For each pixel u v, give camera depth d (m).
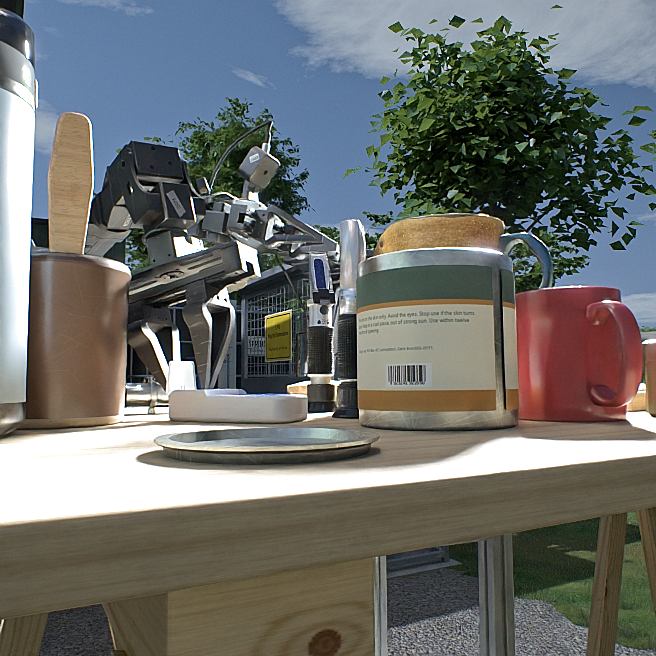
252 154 0.834
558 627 1.930
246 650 0.178
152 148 0.536
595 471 0.227
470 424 0.365
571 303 0.433
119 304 0.448
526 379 0.452
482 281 0.376
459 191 24.149
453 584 2.358
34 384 0.404
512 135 22.766
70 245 0.422
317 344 0.604
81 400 0.415
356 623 0.196
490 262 0.382
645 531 1.082
